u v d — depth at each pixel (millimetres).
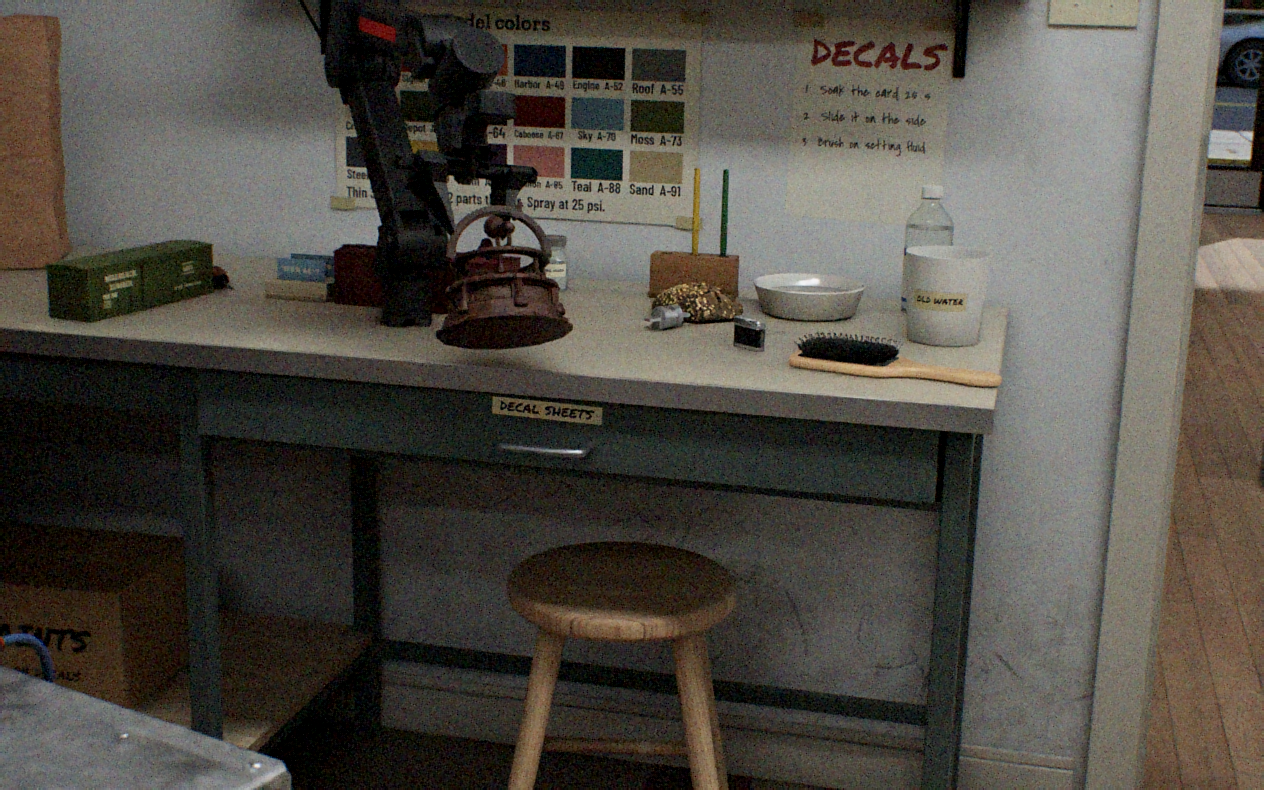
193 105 2515
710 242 2368
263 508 2642
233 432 1956
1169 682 2917
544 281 1759
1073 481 2319
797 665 2481
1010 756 2424
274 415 1938
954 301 1987
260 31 2462
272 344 1927
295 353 1896
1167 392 2243
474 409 1874
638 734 2555
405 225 2001
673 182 2359
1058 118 2215
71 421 2692
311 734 2633
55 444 2709
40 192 2348
